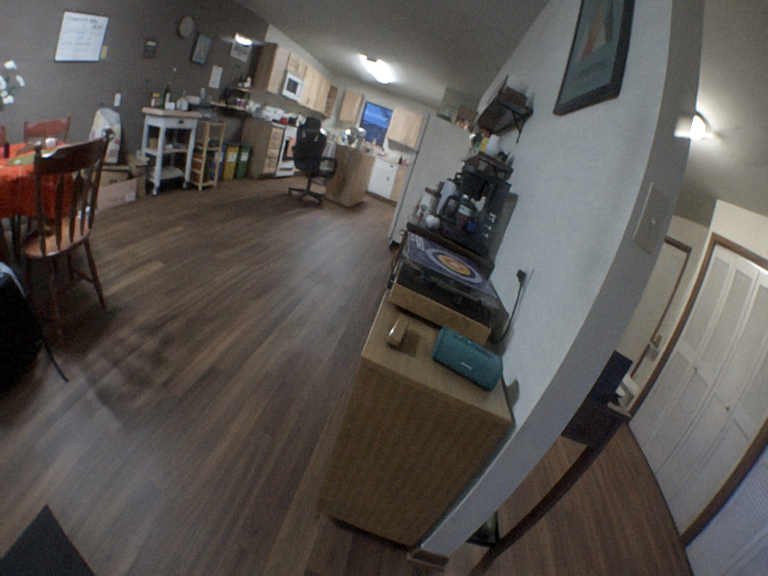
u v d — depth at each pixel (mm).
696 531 838
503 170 1394
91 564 333
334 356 1708
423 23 2432
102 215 1802
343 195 5091
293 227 3247
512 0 1419
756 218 836
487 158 1314
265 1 2695
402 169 6665
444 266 908
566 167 732
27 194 511
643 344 3154
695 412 1385
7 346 414
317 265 2648
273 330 1675
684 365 1703
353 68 5453
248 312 1711
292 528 837
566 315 566
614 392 610
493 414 610
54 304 718
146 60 1901
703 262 1601
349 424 696
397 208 3783
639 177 388
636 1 333
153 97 2271
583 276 536
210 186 3456
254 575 650
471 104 4356
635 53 383
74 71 1045
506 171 1368
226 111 3699
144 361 1065
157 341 1196
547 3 1228
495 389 693
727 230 1256
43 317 788
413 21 2468
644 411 2096
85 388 763
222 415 1079
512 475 661
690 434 1373
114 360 963
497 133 1972
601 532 1114
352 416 684
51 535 271
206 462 883
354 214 4826
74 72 1051
